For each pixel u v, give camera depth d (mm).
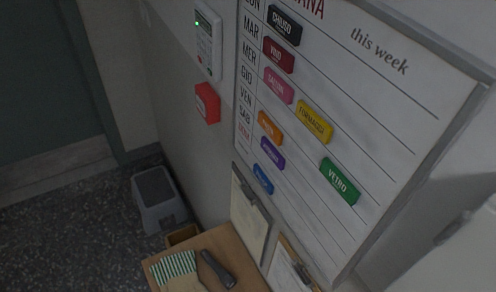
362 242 489
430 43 284
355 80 389
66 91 1809
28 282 1696
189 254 1106
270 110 612
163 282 1049
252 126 713
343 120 434
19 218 1951
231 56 718
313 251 653
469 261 262
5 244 1829
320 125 469
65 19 1454
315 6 405
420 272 319
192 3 820
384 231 454
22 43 1519
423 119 322
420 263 315
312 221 613
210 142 1111
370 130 395
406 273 339
